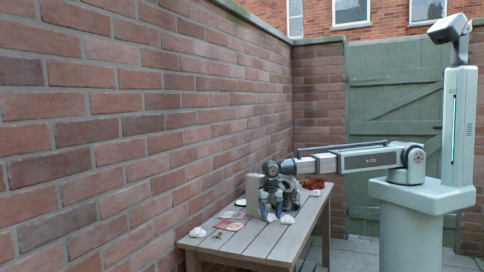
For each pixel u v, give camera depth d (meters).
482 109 2.309
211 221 1.412
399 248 1.445
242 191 1.843
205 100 1.436
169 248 1.203
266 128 2.219
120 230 0.969
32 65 0.717
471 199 1.346
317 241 2.825
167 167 1.187
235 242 1.190
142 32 1.050
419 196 1.306
